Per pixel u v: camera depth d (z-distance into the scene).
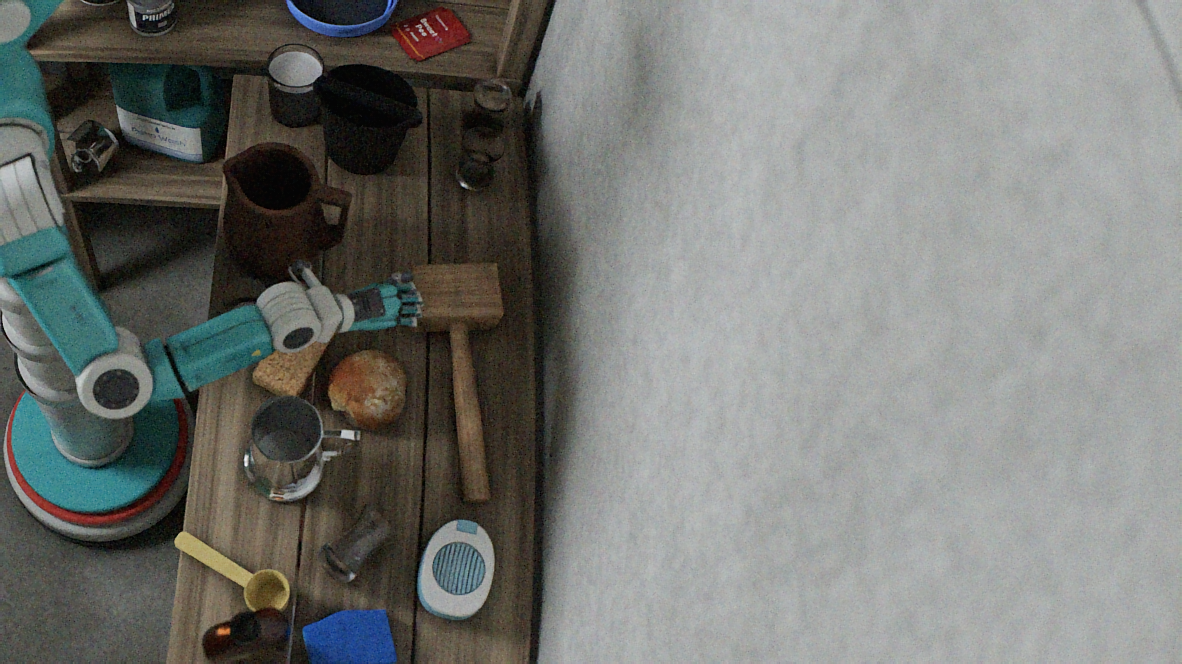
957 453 0.386
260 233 1.244
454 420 1.269
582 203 1.126
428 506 1.236
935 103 0.403
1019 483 0.333
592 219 1.082
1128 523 0.254
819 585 0.518
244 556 1.245
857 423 0.490
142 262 2.341
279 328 1.101
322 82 1.331
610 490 0.958
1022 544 0.326
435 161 1.400
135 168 1.937
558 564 1.124
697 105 0.758
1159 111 0.228
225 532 1.258
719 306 0.710
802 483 0.555
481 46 1.449
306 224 1.242
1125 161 0.255
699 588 0.706
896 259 0.451
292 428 1.275
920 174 0.423
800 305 0.572
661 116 0.850
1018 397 0.338
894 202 0.452
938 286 0.409
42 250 1.015
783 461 0.585
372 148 1.326
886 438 0.457
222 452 1.294
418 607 1.196
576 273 1.143
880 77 0.459
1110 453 0.270
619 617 0.887
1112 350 0.270
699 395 0.743
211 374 1.134
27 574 2.125
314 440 1.243
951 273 0.396
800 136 0.569
